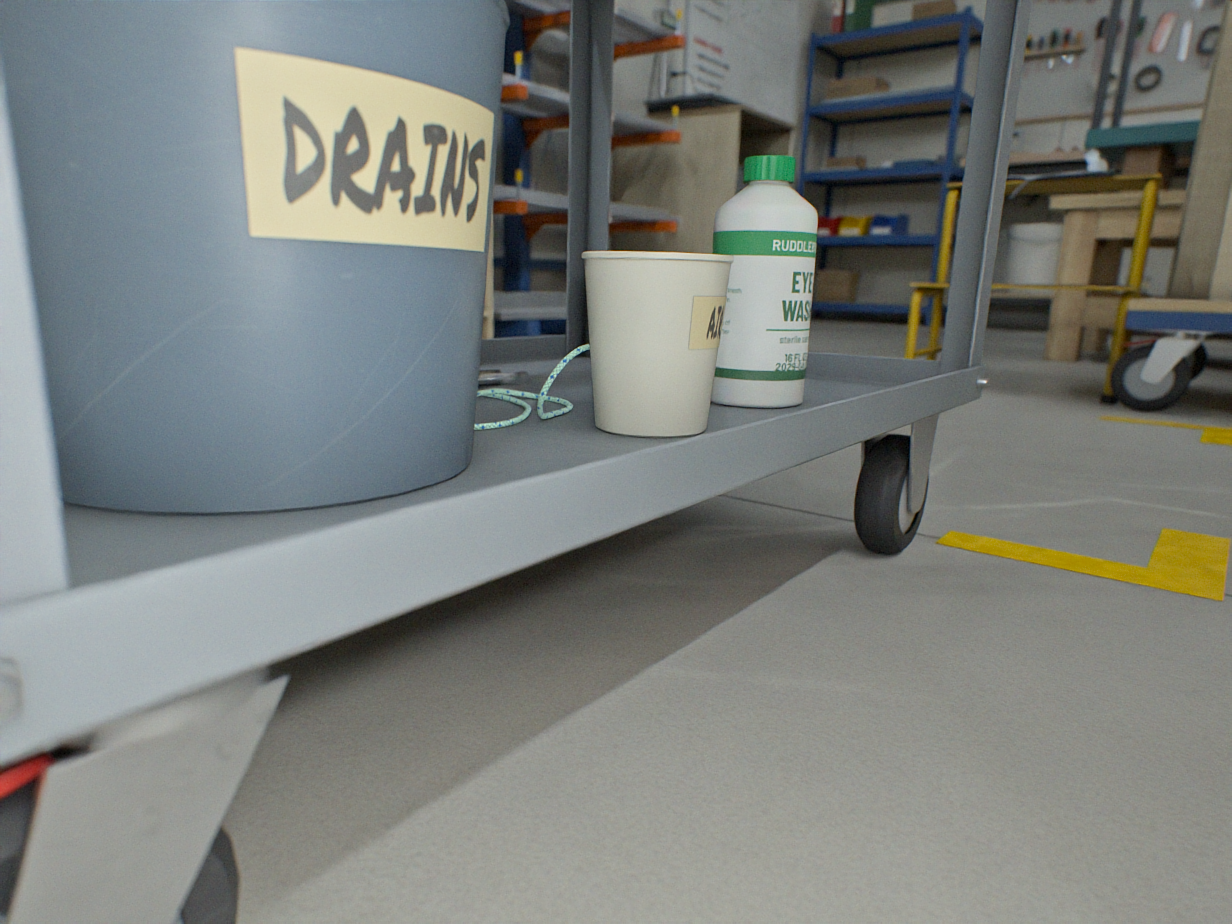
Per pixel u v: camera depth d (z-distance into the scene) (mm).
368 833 333
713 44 4302
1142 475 1032
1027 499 896
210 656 180
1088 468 1063
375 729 407
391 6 274
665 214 3580
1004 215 4999
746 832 339
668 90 3995
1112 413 1553
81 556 250
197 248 266
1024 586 632
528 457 404
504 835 333
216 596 179
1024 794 373
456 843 328
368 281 292
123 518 288
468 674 465
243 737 216
